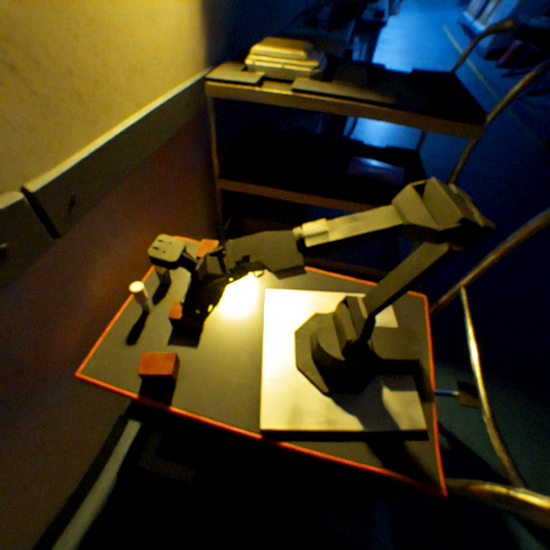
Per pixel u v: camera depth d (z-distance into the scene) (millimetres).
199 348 708
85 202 601
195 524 859
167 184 951
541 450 1079
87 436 812
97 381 639
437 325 1397
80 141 575
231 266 415
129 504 882
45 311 584
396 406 629
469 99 921
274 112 2196
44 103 499
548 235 1939
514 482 487
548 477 1037
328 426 594
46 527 798
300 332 724
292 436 594
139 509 876
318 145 1397
